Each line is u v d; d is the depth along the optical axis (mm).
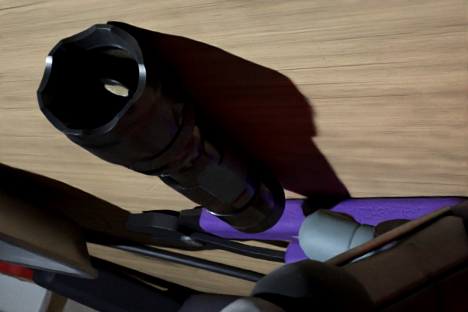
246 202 328
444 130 261
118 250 725
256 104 285
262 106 285
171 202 475
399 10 198
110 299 802
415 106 250
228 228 419
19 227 505
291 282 145
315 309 141
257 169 334
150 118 247
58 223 530
